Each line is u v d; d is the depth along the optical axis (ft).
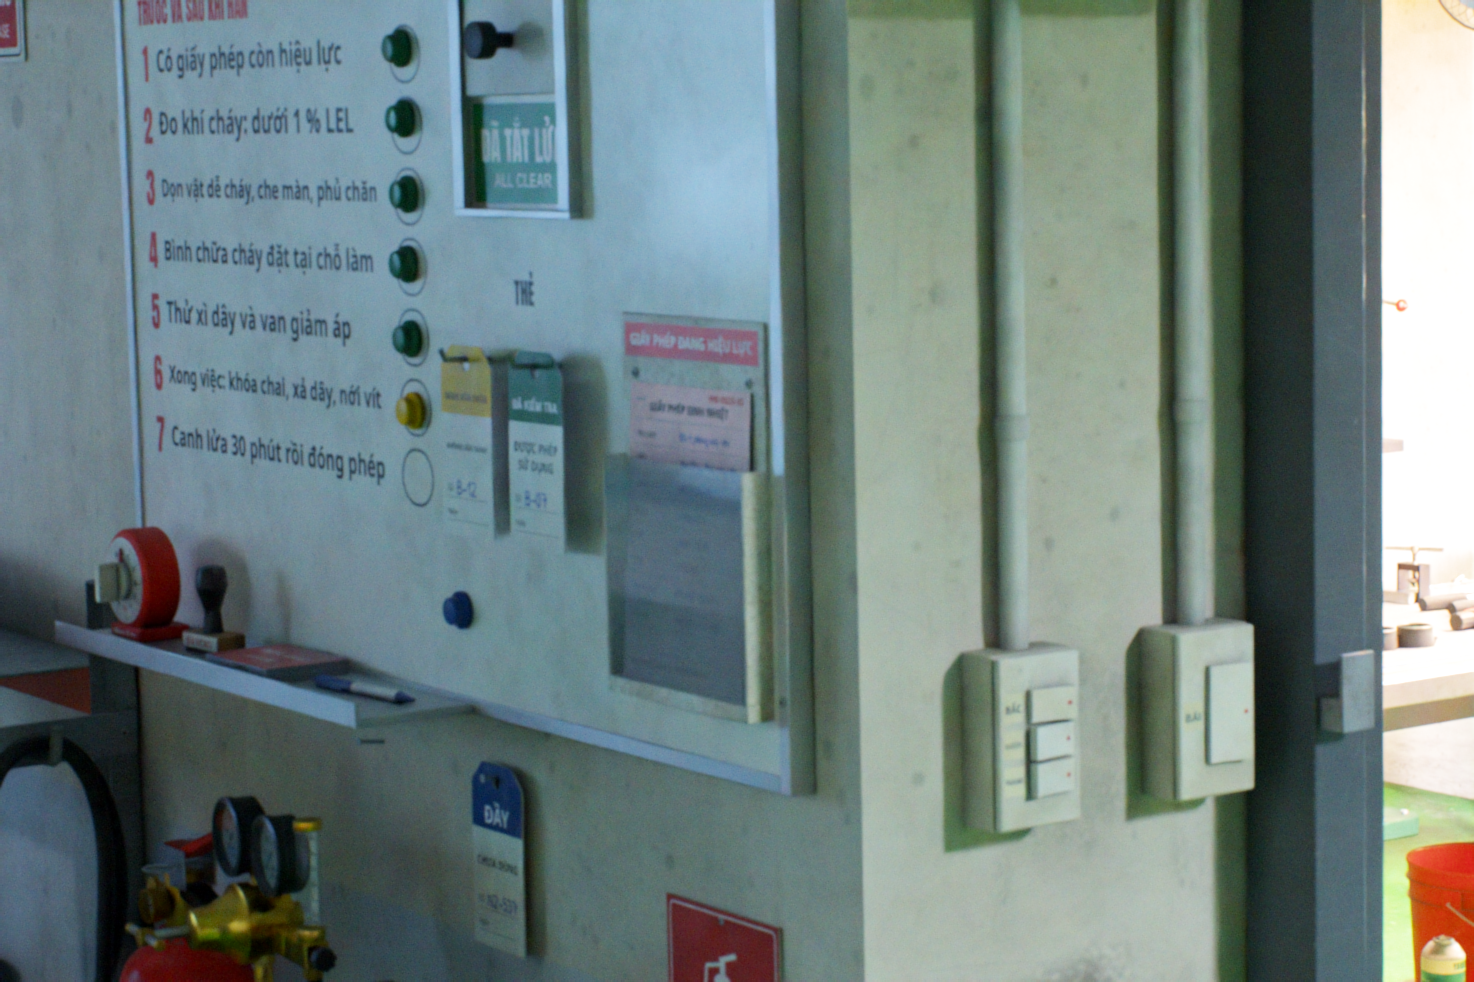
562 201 8.122
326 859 9.628
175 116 9.895
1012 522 7.584
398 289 8.894
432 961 9.167
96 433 10.680
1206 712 7.872
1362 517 7.949
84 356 10.707
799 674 7.582
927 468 7.527
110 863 10.302
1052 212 7.669
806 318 7.520
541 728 8.457
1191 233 7.811
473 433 8.485
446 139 8.627
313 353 9.312
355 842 9.476
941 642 7.588
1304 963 8.010
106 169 10.458
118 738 10.513
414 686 8.974
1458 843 19.407
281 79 9.335
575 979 8.563
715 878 8.002
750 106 7.524
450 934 9.073
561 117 8.095
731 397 7.648
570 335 8.217
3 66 11.042
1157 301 7.866
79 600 10.893
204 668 9.233
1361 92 7.839
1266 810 8.074
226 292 9.717
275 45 9.347
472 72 8.442
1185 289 7.827
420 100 8.719
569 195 8.101
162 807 10.504
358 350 9.100
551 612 8.395
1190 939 8.083
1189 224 7.808
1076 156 7.696
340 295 9.158
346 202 9.087
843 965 7.606
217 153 9.692
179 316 9.982
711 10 7.617
